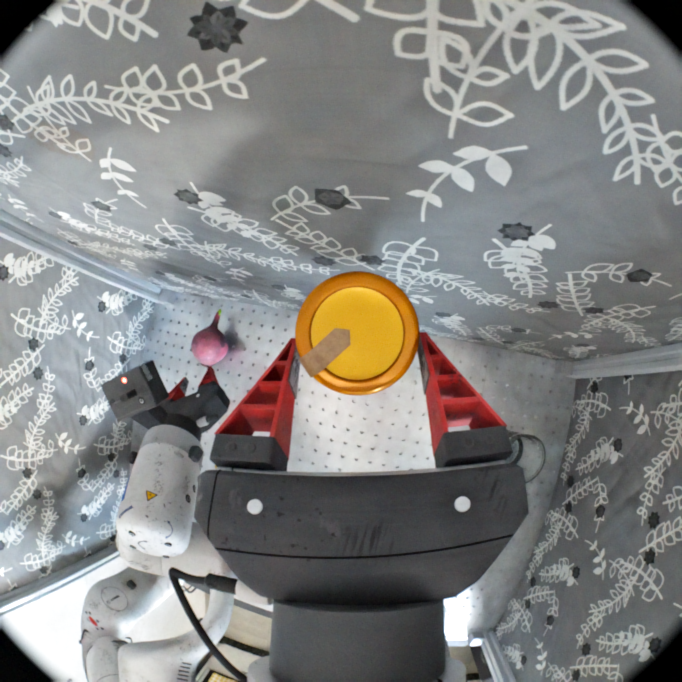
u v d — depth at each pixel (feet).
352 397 1.748
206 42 0.209
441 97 0.269
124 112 0.312
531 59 0.171
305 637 0.184
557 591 1.010
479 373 1.681
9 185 0.456
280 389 0.465
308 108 0.330
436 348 0.509
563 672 0.542
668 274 0.394
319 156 0.436
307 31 0.203
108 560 1.395
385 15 0.172
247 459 0.372
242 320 1.896
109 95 0.265
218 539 0.282
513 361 1.663
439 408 0.409
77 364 1.341
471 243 0.613
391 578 0.243
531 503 1.511
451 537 0.266
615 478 0.981
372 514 0.297
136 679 0.322
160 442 0.877
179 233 0.856
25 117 0.233
